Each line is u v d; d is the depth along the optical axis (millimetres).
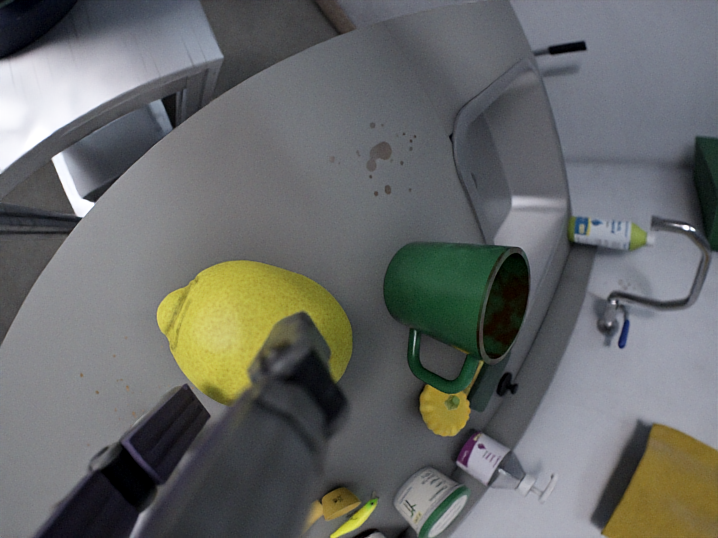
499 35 244
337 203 180
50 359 102
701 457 133
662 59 234
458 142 226
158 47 170
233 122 131
